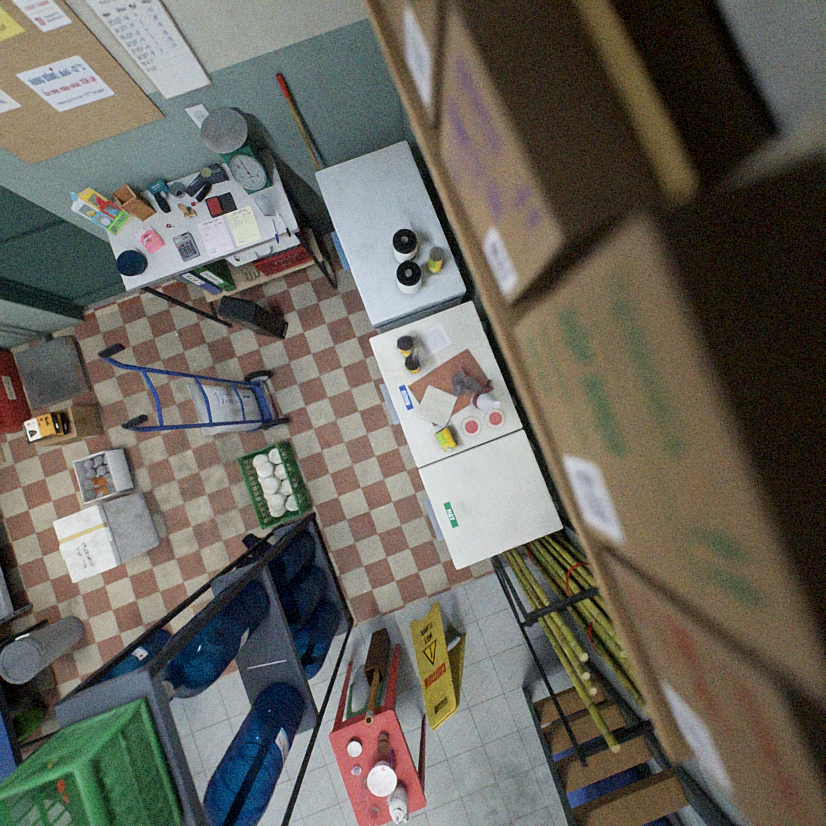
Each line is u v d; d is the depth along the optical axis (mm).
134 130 1226
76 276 1949
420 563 2108
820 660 186
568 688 1866
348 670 2008
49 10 875
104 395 2171
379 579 2102
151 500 2130
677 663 383
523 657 2074
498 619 2088
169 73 1092
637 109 301
